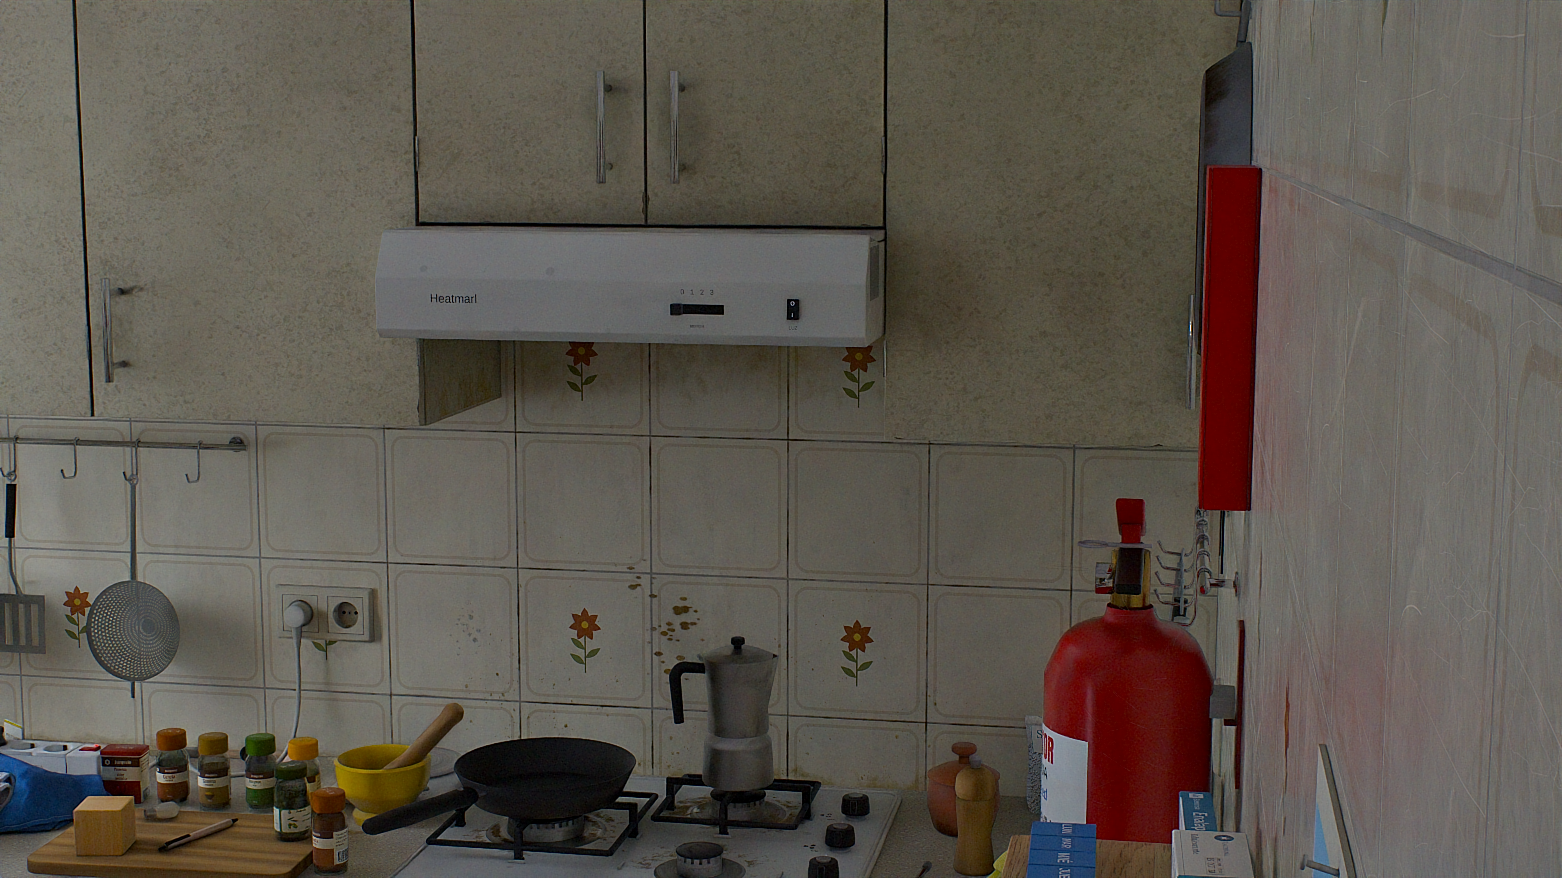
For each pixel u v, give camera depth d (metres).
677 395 3.013
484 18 2.651
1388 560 0.610
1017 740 2.992
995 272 2.578
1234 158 1.982
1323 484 0.889
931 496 2.966
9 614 3.257
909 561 2.985
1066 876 1.370
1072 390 2.580
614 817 2.876
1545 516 0.353
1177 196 2.525
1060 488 2.931
